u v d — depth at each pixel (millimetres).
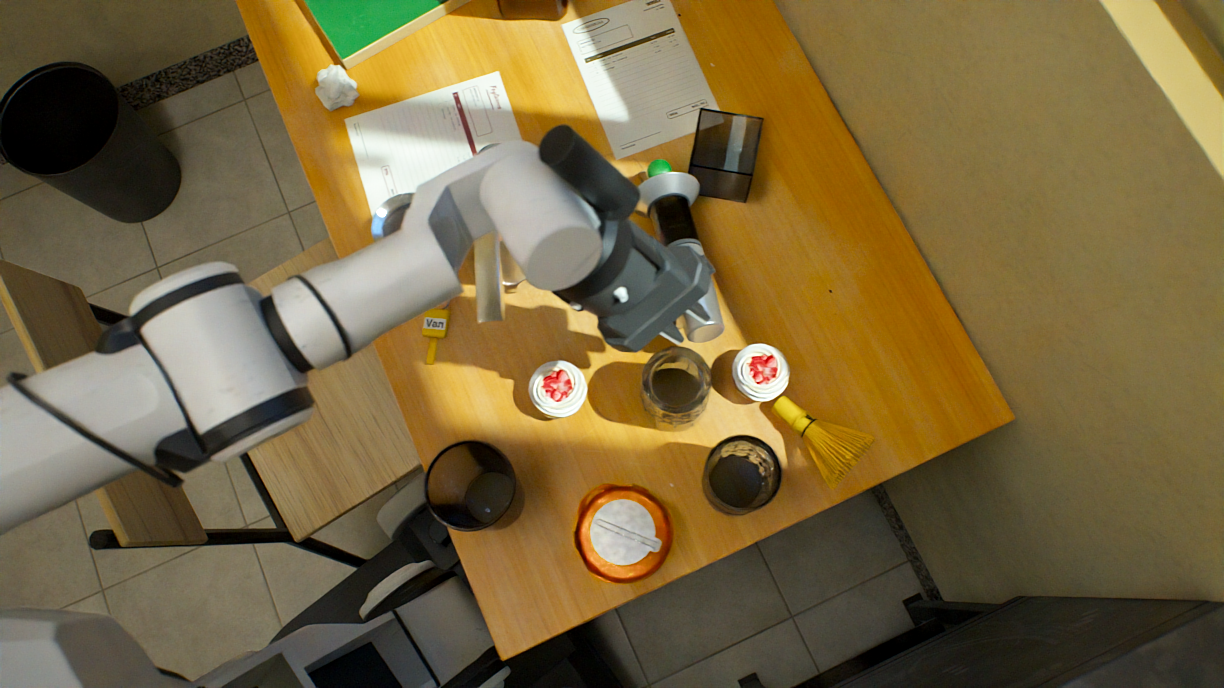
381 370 1374
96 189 1766
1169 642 791
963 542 1400
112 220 1955
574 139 669
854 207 1115
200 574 1761
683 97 1159
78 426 587
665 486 1038
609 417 1060
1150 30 650
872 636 1692
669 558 1018
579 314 1093
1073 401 924
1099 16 665
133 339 630
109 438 601
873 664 1533
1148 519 886
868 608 1704
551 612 1008
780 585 1720
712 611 1713
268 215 1946
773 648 1692
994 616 1187
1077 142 748
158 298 616
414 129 1160
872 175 1125
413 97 1172
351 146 1159
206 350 620
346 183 1146
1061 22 706
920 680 1033
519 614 1008
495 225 708
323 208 1139
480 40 1191
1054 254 846
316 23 1205
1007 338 998
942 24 860
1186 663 786
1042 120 779
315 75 1186
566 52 1182
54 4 1680
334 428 1354
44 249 1943
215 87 2027
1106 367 844
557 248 667
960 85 875
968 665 999
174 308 617
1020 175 844
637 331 842
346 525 1776
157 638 1734
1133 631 840
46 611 591
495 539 1030
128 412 608
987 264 971
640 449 1050
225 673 873
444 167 1146
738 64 1170
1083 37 690
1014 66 784
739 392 1036
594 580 1015
